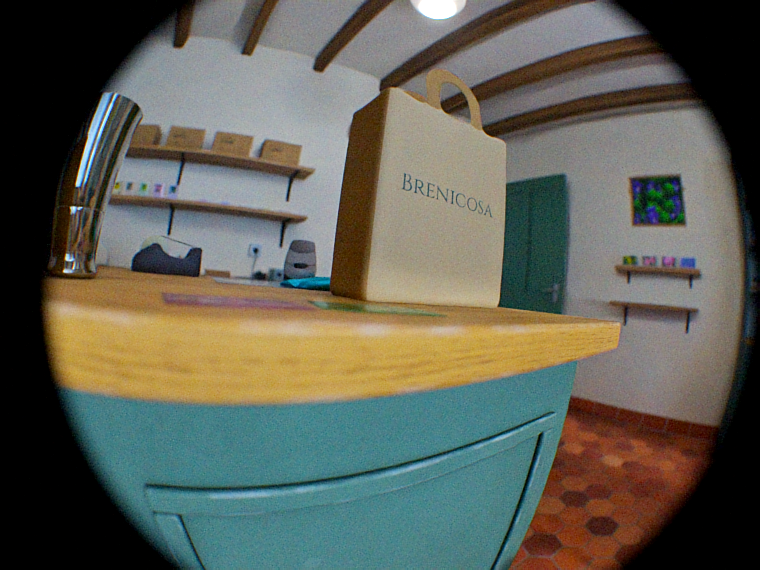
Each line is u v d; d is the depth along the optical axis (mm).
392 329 150
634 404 2002
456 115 2963
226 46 1669
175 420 133
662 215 1907
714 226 1486
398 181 338
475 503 278
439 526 252
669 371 1784
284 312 154
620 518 893
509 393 286
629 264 2138
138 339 87
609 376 2250
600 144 2370
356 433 198
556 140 2782
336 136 2294
